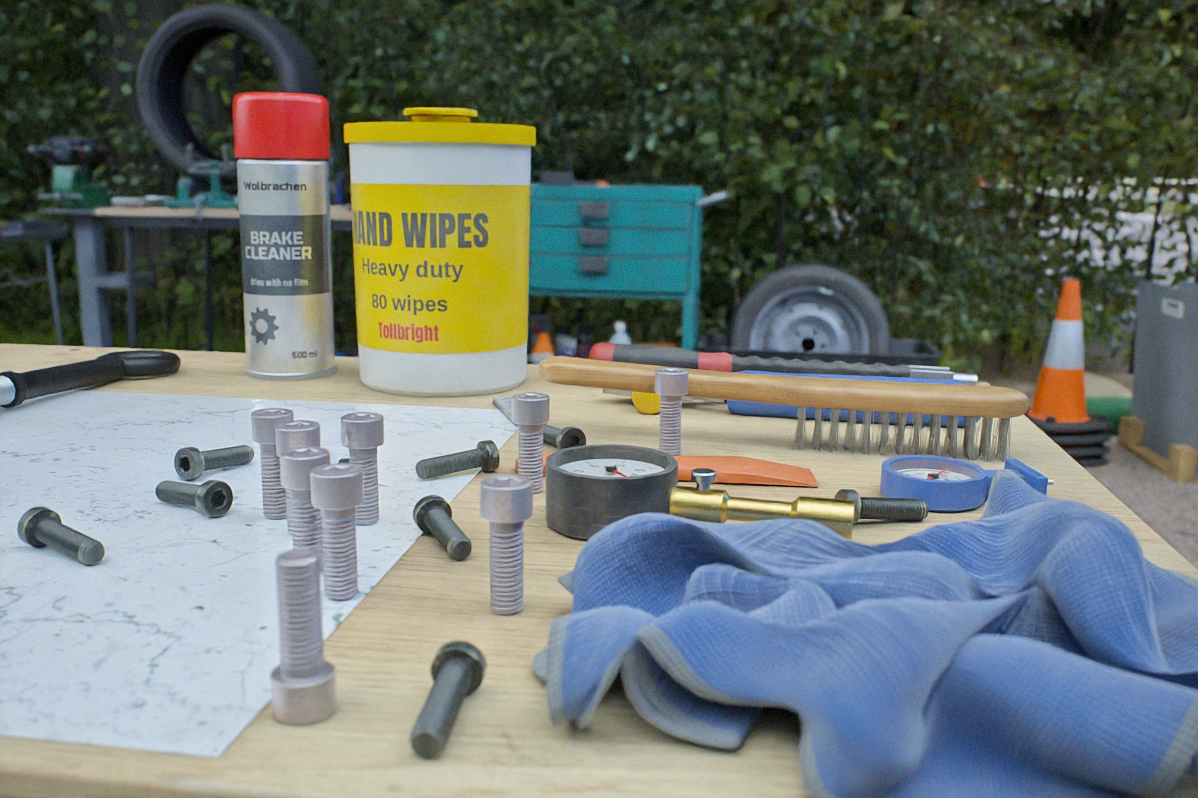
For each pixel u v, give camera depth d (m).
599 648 0.280
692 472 0.449
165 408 0.672
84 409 0.666
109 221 3.903
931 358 3.873
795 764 0.277
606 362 0.617
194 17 3.853
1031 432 0.643
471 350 0.715
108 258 5.482
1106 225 5.615
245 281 0.767
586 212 3.825
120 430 0.614
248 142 0.738
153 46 3.894
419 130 0.676
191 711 0.298
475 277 0.706
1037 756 0.259
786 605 0.305
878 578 0.311
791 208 5.198
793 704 0.268
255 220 0.749
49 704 0.300
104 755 0.275
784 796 0.262
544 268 3.915
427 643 0.345
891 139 4.811
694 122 5.051
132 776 0.267
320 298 0.773
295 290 0.759
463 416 0.661
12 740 0.282
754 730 0.294
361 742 0.284
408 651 0.339
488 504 0.358
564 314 5.205
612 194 3.827
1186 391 3.561
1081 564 0.309
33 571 0.398
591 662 0.279
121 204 3.915
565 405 0.700
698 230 4.040
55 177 4.142
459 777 0.269
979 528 0.361
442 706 0.284
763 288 4.086
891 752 0.248
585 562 0.352
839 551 0.341
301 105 0.737
